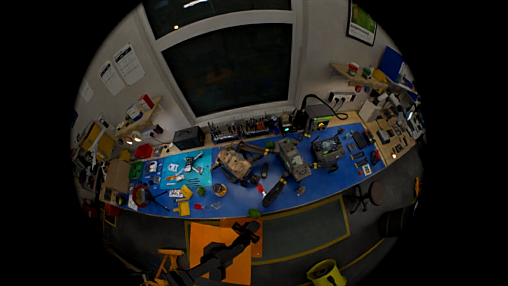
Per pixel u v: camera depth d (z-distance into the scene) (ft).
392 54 0.998
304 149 3.095
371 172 2.339
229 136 3.312
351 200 4.007
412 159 3.529
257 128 3.215
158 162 3.470
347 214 3.724
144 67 1.647
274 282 2.695
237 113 3.691
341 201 4.118
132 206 2.615
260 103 3.535
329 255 2.923
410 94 1.934
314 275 2.180
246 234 1.485
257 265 3.279
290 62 2.462
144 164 3.508
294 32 1.759
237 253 1.188
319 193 2.427
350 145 2.902
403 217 1.384
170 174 3.166
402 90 2.250
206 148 3.499
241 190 2.746
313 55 2.027
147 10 0.748
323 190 2.444
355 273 1.783
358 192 4.096
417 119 2.670
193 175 3.077
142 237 3.872
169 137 3.724
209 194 2.766
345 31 1.321
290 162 2.359
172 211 2.565
